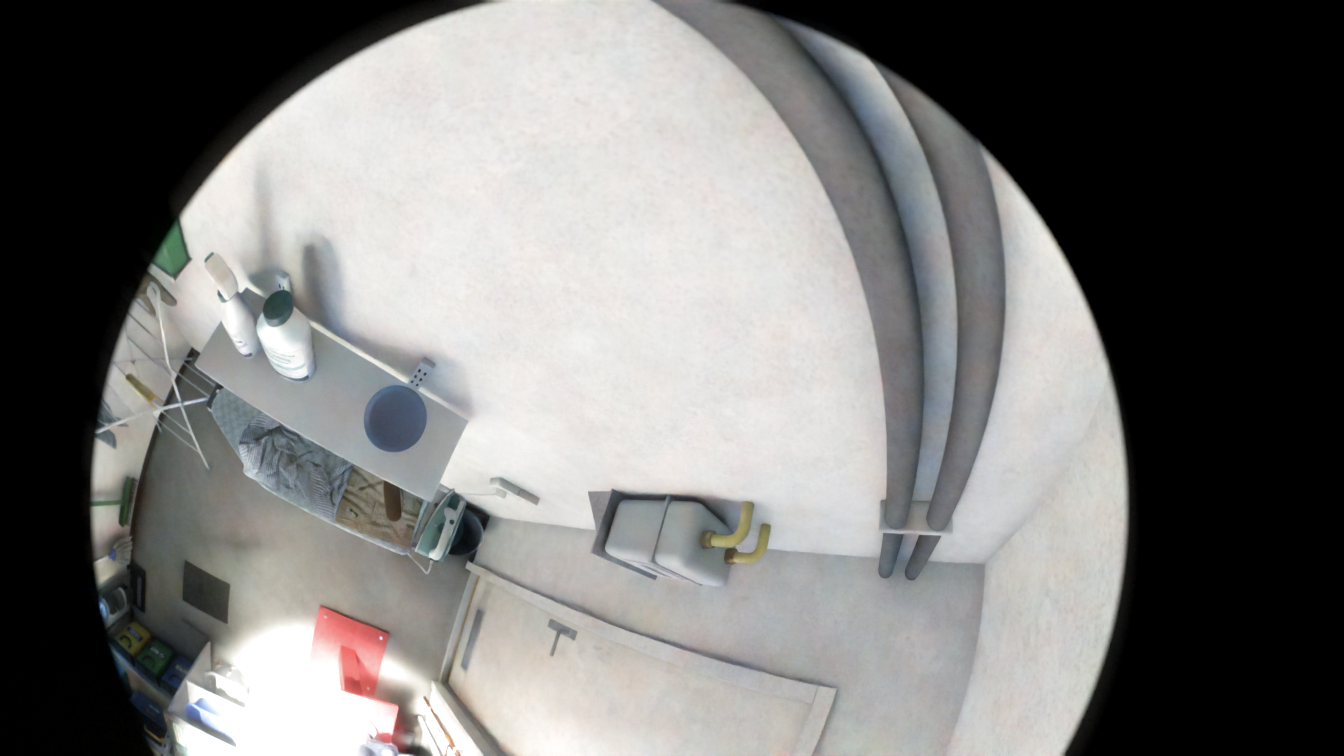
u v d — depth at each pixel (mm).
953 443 189
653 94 75
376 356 470
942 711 348
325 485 767
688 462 544
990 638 289
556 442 637
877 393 242
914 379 159
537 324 329
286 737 685
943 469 232
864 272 118
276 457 643
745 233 163
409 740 1646
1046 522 147
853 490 423
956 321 120
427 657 1838
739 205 142
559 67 57
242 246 139
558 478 857
